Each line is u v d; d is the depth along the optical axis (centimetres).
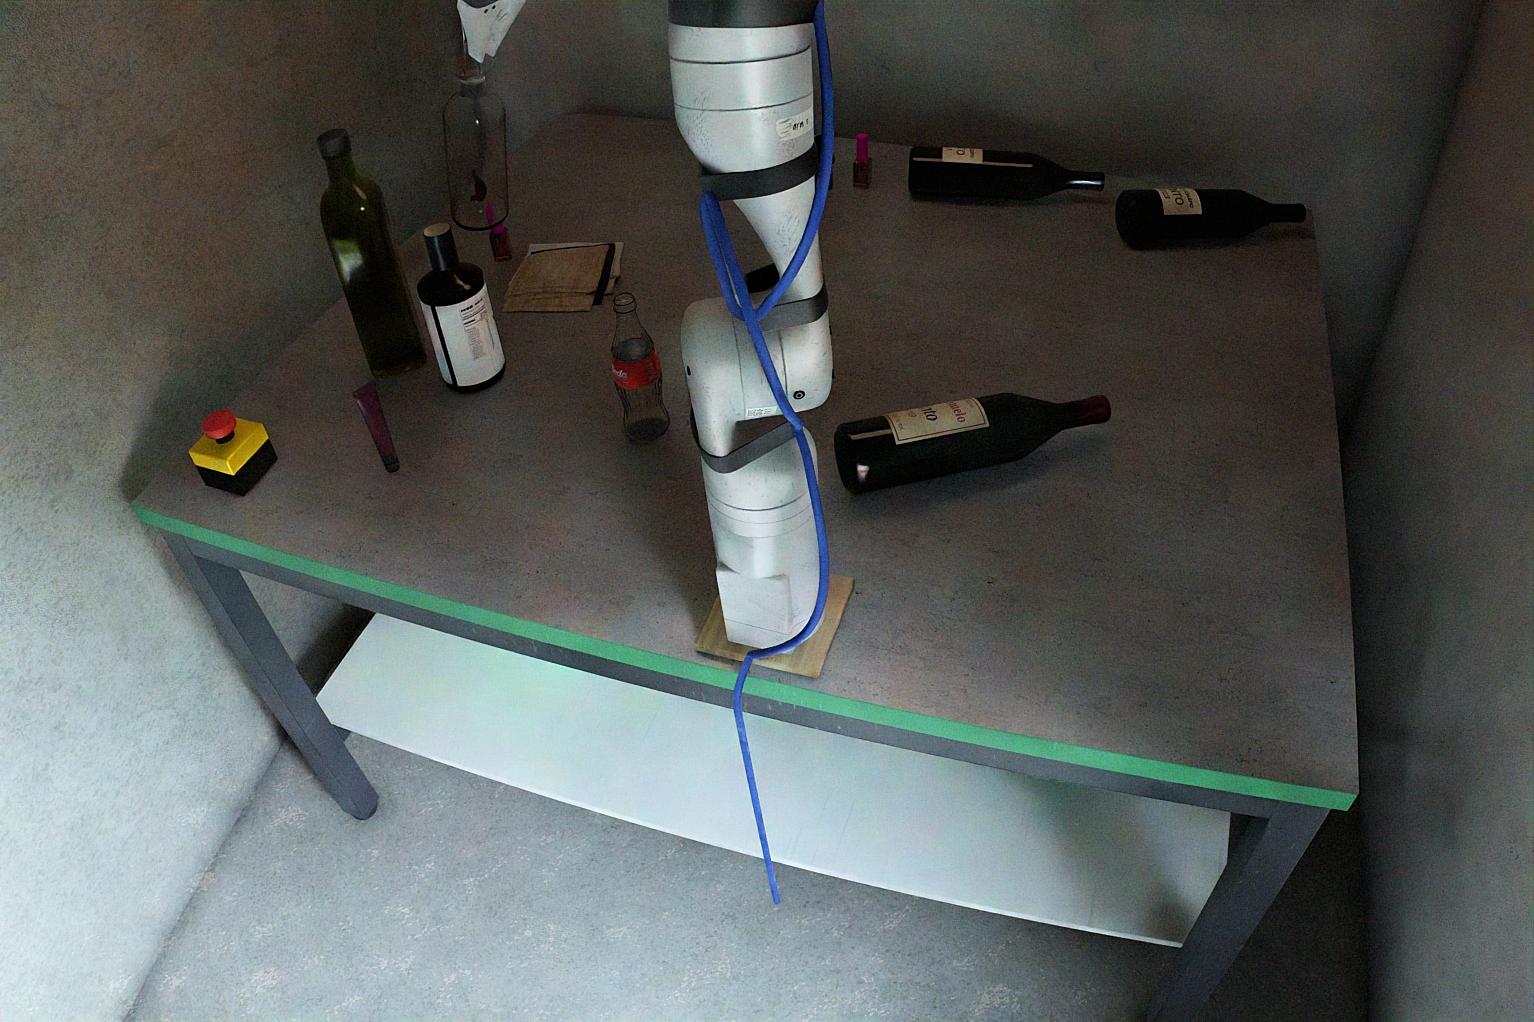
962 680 92.1
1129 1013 135.6
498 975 133.0
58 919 106.1
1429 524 151.8
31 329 98.2
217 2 117.2
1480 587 128.4
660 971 136.4
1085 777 92.3
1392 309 185.8
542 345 126.4
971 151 155.0
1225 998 137.4
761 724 143.0
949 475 112.0
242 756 146.6
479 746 136.3
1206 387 126.2
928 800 135.6
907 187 161.4
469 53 95.5
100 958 113.5
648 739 139.8
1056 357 129.0
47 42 91.1
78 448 108.5
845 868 127.4
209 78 119.7
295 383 118.9
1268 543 106.7
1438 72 156.3
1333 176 172.4
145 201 113.3
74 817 110.2
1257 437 119.5
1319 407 124.6
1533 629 110.7
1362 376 198.1
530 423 115.1
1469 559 133.7
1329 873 152.6
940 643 95.1
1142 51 164.2
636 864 148.7
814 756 139.7
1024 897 125.7
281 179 139.6
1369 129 165.4
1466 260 148.6
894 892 148.5
